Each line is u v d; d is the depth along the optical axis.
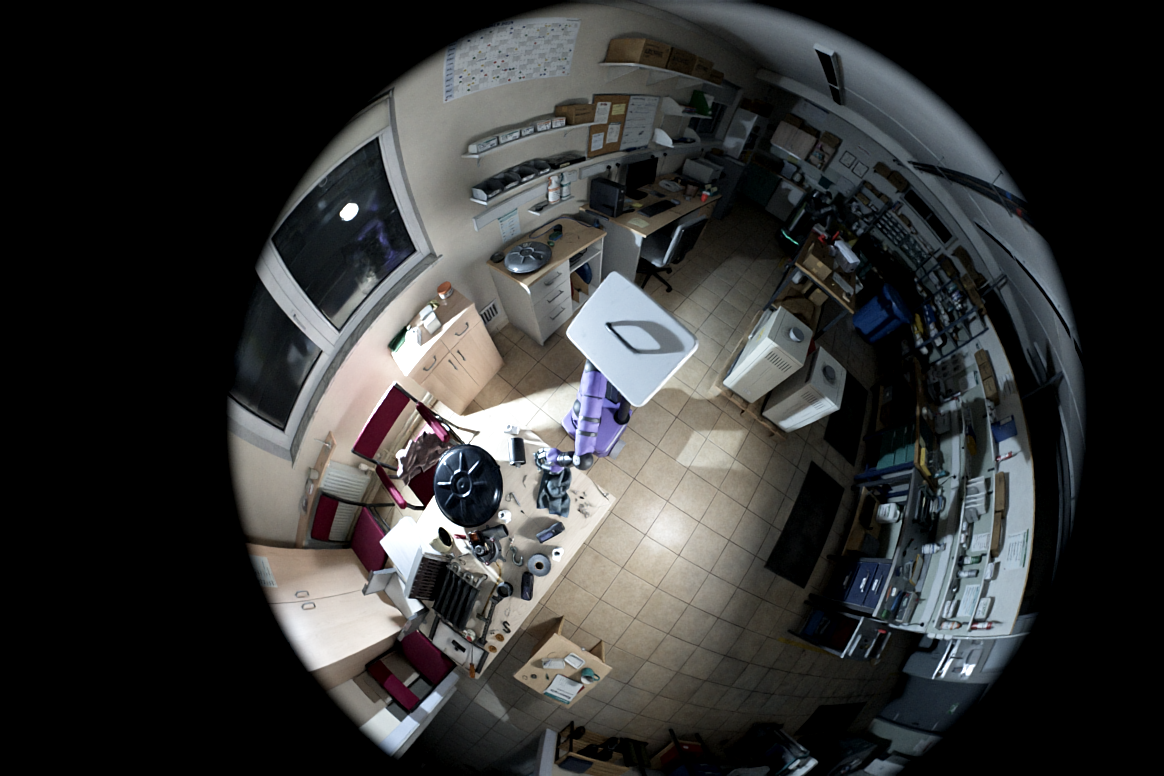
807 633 1.567
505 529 1.009
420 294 1.093
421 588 0.692
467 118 0.433
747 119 1.910
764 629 1.728
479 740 0.700
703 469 2.077
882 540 1.953
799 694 1.486
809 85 0.898
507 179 0.981
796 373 1.880
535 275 1.458
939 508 1.365
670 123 1.547
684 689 1.437
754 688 1.498
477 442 1.100
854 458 2.457
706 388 2.308
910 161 0.950
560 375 2.076
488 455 1.049
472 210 1.012
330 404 0.729
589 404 0.880
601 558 1.719
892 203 2.380
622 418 1.407
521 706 1.092
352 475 0.989
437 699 0.623
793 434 2.362
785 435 2.168
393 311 0.963
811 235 2.395
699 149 2.235
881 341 3.404
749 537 1.975
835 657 1.683
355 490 1.037
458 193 0.830
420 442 1.184
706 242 3.048
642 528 1.846
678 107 1.202
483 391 1.897
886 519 1.917
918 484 1.520
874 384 2.957
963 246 1.733
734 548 1.924
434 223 0.847
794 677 1.569
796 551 2.004
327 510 0.657
